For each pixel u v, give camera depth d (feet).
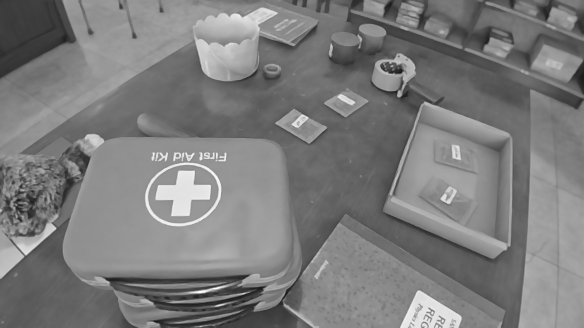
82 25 8.909
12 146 5.634
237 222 1.166
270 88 3.049
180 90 2.920
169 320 1.479
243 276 1.127
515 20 8.619
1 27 6.434
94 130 2.497
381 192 2.318
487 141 2.693
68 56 7.770
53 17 7.502
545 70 8.191
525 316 4.308
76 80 7.116
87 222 1.090
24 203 1.730
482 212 2.252
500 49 8.442
